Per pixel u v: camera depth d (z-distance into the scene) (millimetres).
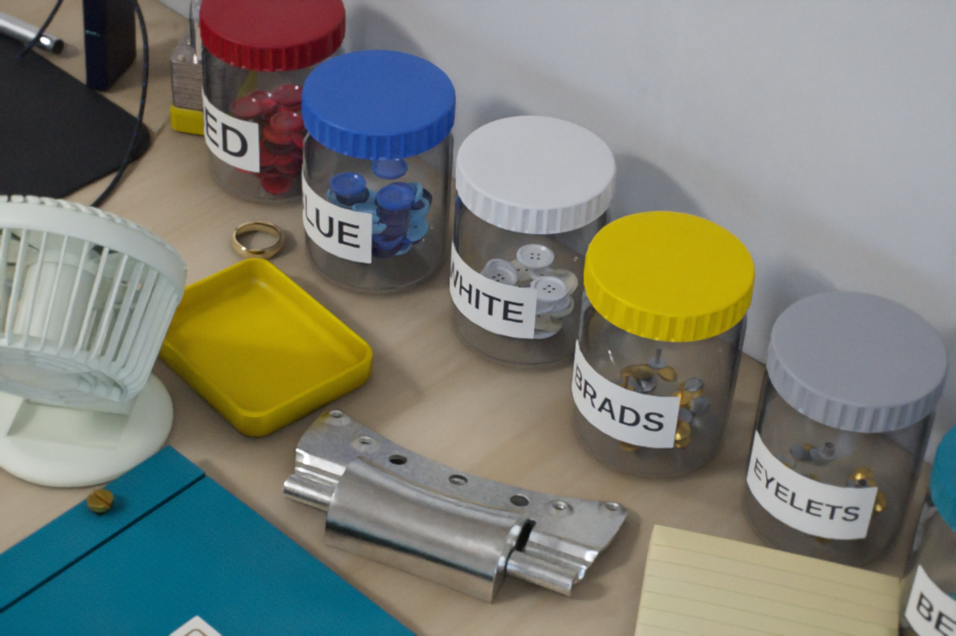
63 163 968
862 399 728
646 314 764
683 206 876
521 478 819
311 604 747
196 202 953
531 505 796
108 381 764
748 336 885
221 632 734
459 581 766
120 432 824
